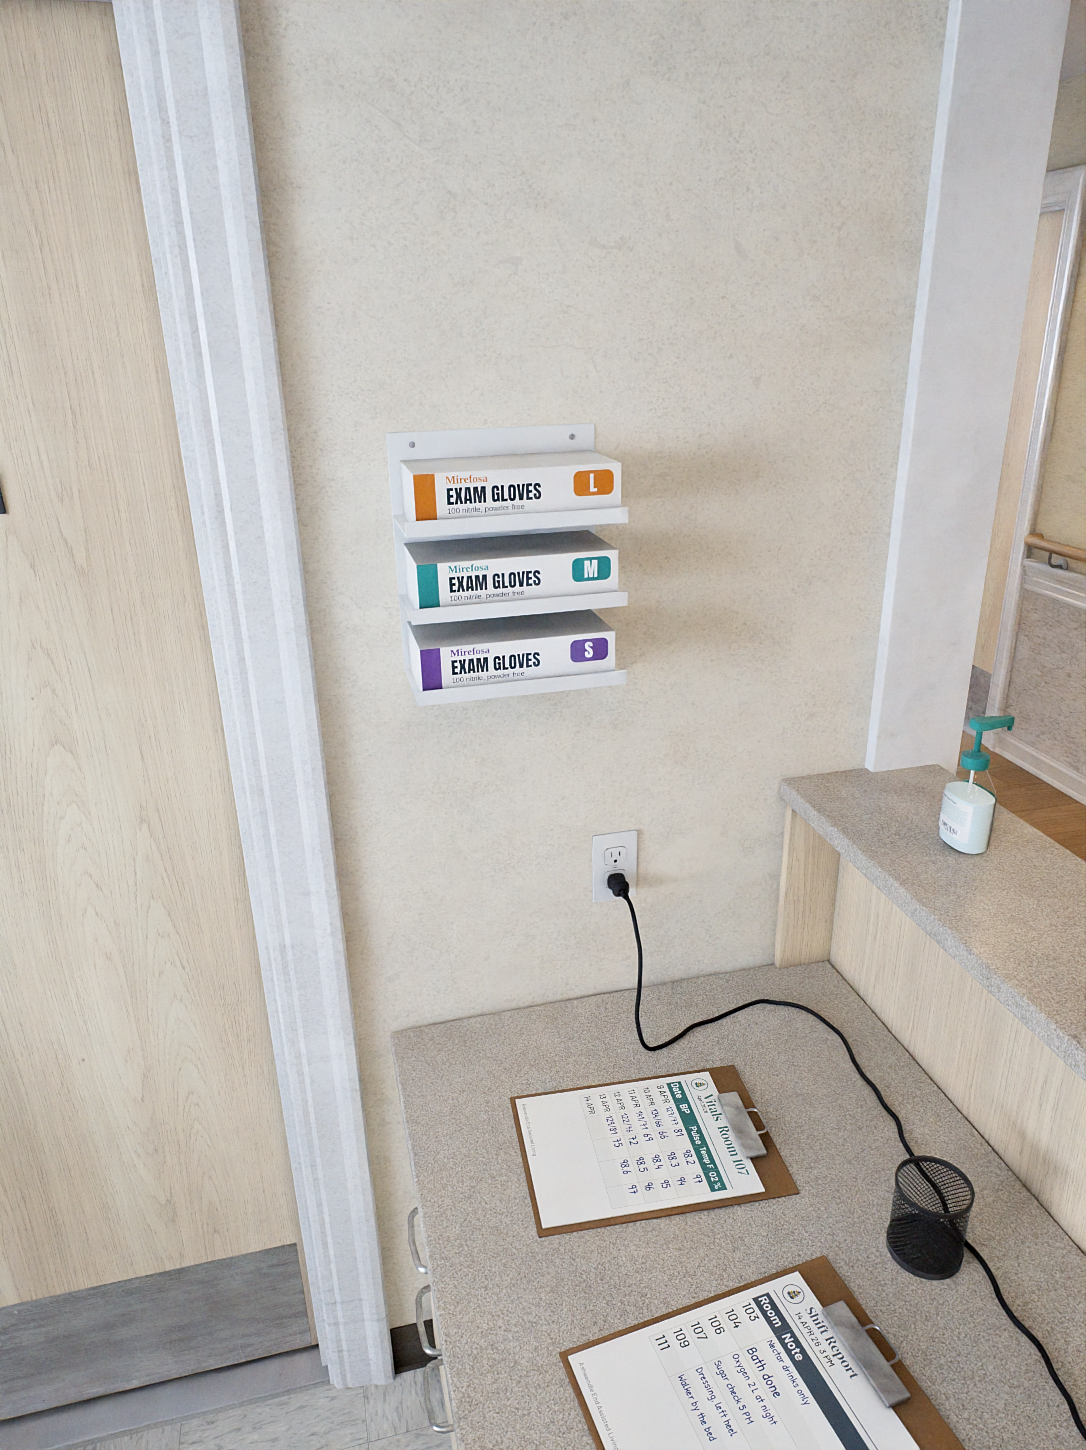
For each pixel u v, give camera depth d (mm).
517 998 1551
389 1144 1594
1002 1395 980
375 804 1372
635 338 1230
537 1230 1163
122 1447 1666
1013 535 4067
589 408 1247
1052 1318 1053
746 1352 1020
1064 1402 972
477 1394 992
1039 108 1225
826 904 1595
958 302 1290
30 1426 1699
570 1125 1310
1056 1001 1018
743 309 1249
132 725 1328
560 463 1151
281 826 1334
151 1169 1591
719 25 1127
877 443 1360
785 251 1236
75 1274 1630
